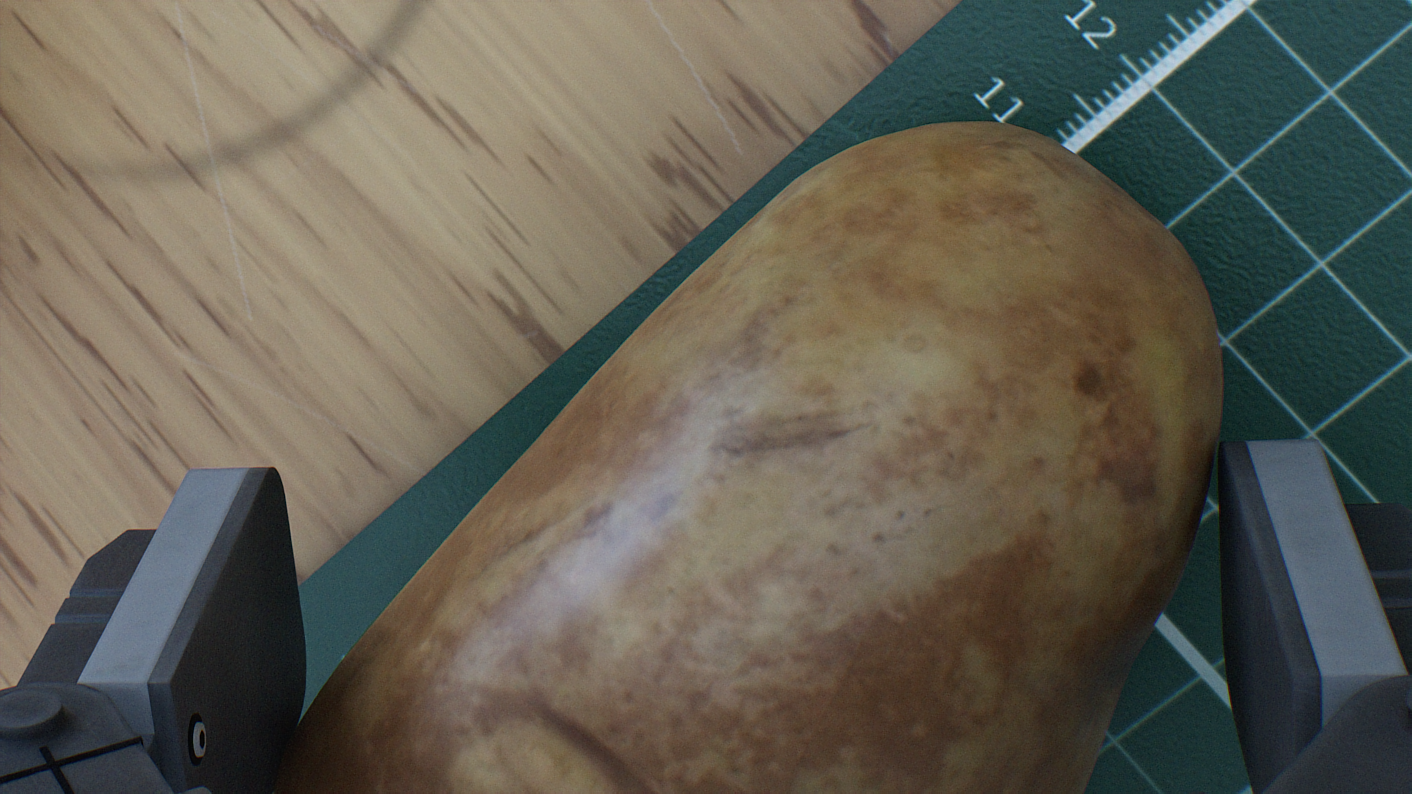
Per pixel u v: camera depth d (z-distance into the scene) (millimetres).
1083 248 194
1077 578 185
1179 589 221
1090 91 221
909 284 190
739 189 236
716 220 234
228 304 257
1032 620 184
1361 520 187
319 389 254
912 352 187
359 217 251
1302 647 165
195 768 185
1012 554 183
